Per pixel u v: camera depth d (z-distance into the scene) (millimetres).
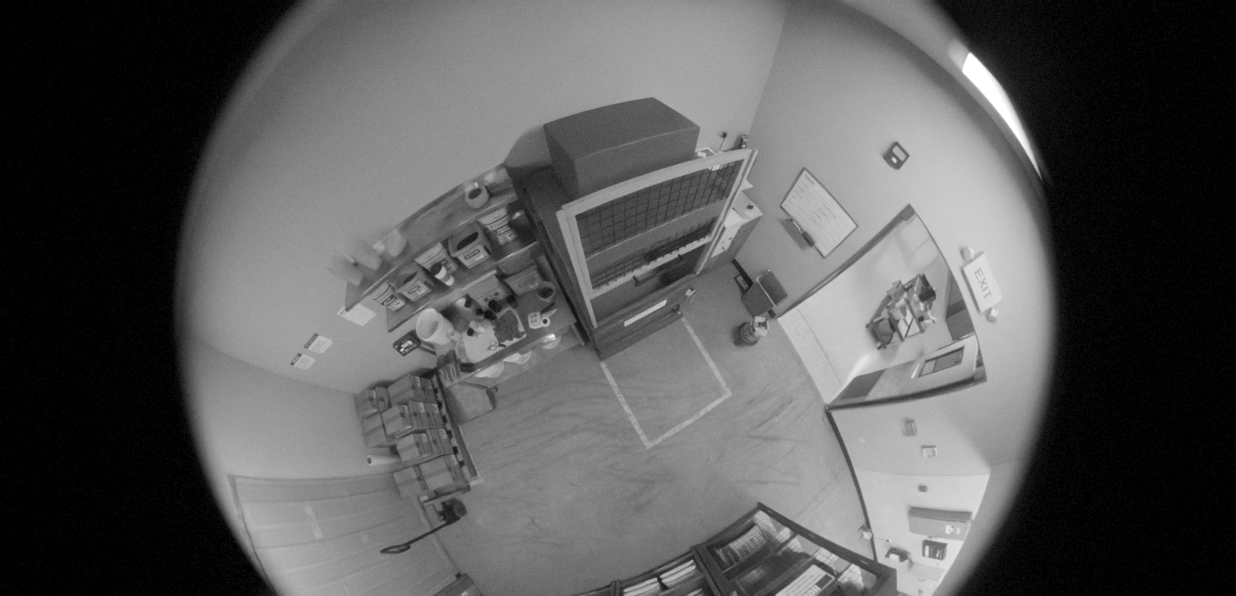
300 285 704
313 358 1088
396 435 1707
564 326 1809
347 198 675
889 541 932
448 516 1671
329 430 1220
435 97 627
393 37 284
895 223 941
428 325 1711
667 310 2389
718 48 907
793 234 1889
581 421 2354
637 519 1958
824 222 1506
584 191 945
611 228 1048
